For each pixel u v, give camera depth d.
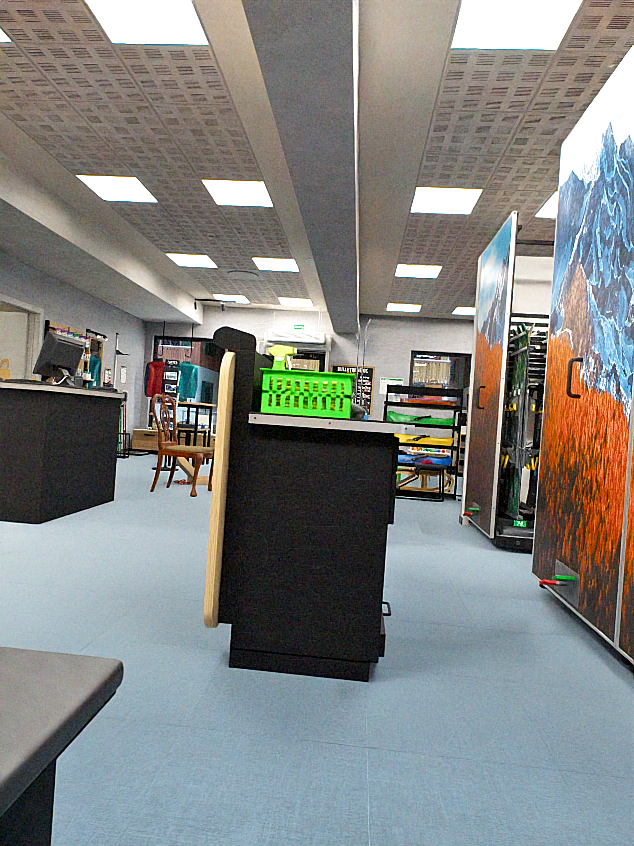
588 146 2.648
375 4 2.803
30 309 7.228
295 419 1.834
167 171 4.937
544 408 3.017
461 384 10.679
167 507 4.903
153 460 9.257
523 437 4.100
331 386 1.839
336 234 5.154
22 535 3.530
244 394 1.884
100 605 2.393
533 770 1.431
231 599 1.886
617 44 2.966
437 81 3.391
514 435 4.233
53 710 0.748
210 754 1.404
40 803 0.862
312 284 8.698
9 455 3.874
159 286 8.612
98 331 9.135
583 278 2.595
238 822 1.176
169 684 1.747
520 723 1.659
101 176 5.144
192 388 10.578
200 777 1.313
